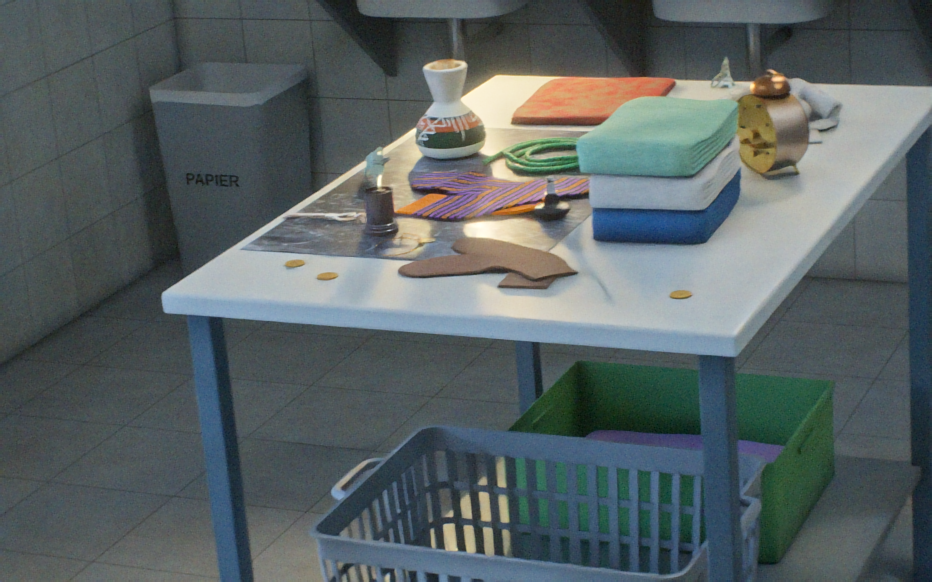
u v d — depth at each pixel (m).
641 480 3.631
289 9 5.838
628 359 5.081
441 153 3.518
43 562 4.331
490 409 4.870
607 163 3.047
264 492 4.556
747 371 4.957
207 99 5.620
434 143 3.515
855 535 3.658
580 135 3.608
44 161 5.484
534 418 3.838
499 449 3.506
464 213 3.254
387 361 5.190
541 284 2.942
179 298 3.041
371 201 3.188
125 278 5.844
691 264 2.984
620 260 3.022
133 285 5.852
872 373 4.888
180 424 4.932
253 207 5.683
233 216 5.717
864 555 3.589
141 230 5.900
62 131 5.545
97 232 5.713
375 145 5.866
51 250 5.533
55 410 5.070
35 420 5.023
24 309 5.445
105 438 4.891
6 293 5.375
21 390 5.204
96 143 5.684
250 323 5.507
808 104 3.539
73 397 5.136
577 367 4.008
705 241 3.059
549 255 3.036
